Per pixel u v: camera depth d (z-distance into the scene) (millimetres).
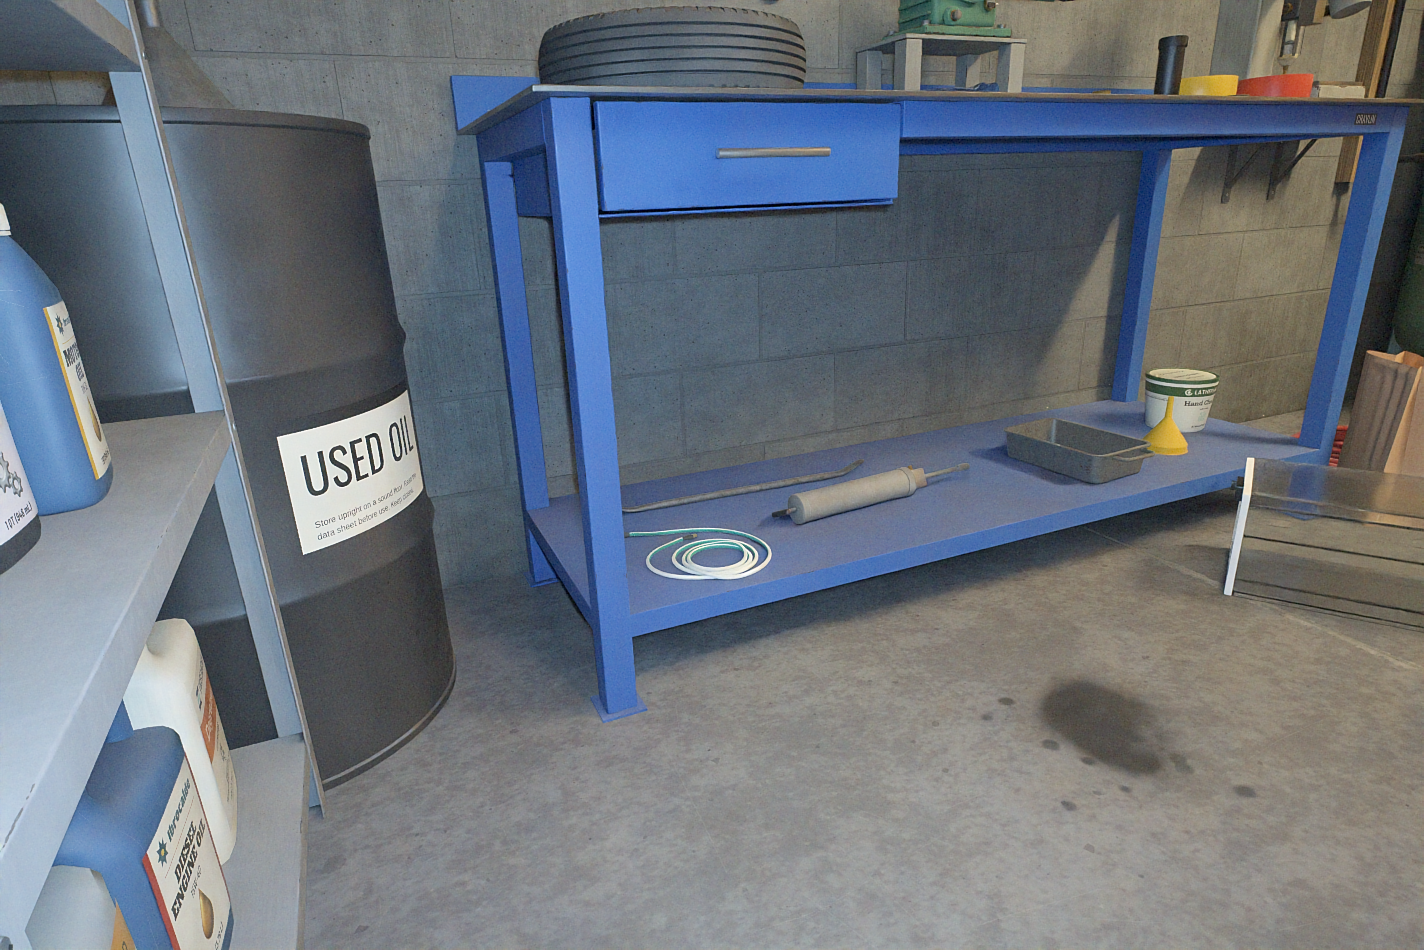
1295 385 2760
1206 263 2410
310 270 1005
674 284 1755
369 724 1179
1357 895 920
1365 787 1081
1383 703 1250
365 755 1181
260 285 956
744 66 1104
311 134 988
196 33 1304
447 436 1651
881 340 2016
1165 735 1197
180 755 711
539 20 1500
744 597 1328
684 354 1811
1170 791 1087
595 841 1039
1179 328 2443
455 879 989
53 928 467
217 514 982
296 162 971
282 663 1046
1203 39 2157
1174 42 1464
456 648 1505
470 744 1235
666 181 1078
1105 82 2067
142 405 914
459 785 1149
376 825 1080
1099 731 1210
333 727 1136
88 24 624
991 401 2222
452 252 1555
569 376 1141
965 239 2031
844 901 938
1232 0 1844
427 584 1282
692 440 1882
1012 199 2054
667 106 1050
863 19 1755
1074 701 1282
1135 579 1667
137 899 600
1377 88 2424
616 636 1250
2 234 569
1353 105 1584
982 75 1915
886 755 1177
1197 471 1766
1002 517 1561
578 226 1048
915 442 2042
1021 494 1673
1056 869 970
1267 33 1825
